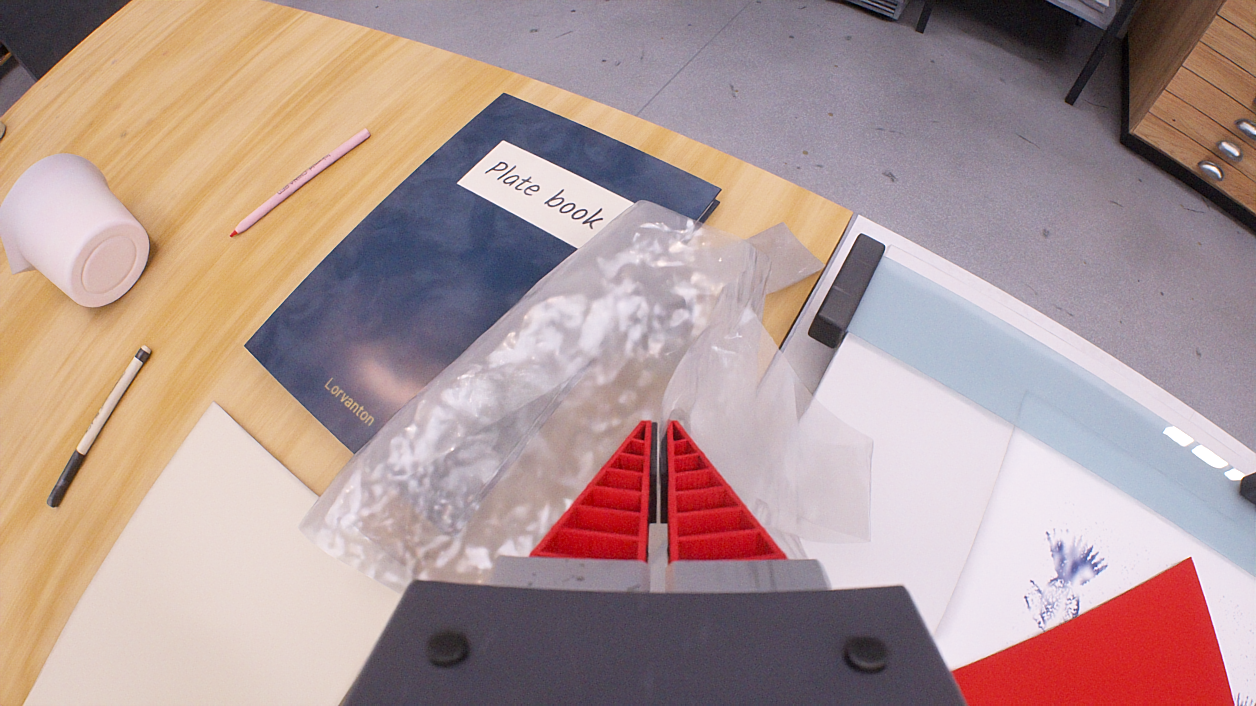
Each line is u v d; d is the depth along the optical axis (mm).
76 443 351
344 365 351
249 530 316
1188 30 1086
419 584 87
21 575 303
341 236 420
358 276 382
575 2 1785
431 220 399
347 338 360
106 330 397
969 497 271
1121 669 219
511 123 440
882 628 75
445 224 397
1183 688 207
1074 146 1430
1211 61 1024
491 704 65
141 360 375
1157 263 1237
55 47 1516
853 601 81
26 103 610
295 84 519
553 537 119
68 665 273
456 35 1738
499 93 482
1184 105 1166
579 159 418
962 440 284
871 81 1550
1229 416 1034
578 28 1709
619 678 70
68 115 566
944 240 1284
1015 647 233
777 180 421
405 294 372
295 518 320
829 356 356
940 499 272
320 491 331
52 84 621
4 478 339
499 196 405
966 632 241
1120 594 238
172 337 389
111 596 296
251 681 276
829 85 1541
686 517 126
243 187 456
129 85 572
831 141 1437
